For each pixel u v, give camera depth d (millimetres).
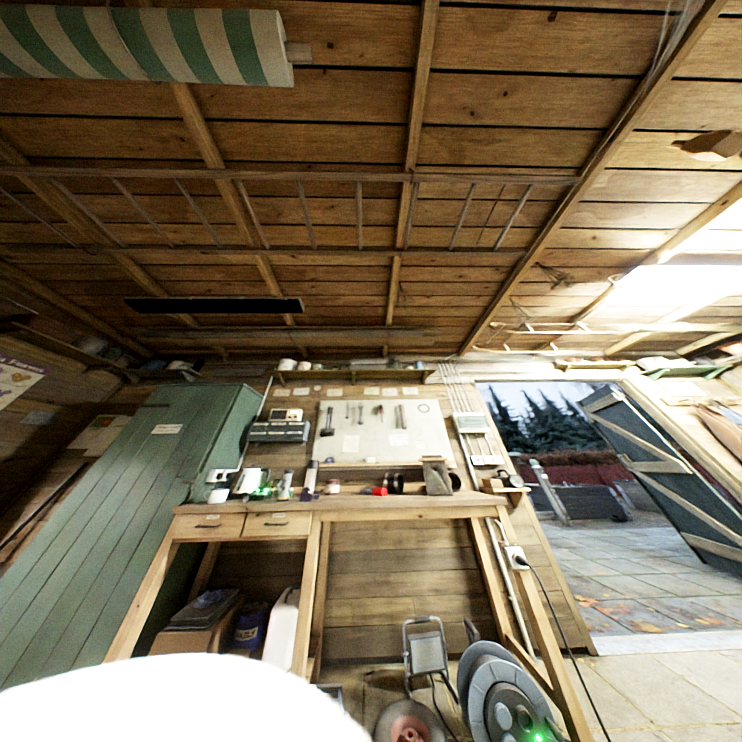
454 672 950
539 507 4093
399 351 2398
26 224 1184
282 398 1978
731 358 2027
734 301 1819
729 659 984
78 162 964
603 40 723
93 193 1079
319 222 1205
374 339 1922
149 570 881
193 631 847
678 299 1785
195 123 817
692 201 1151
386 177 897
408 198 1047
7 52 600
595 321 2011
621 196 1124
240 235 1259
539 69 771
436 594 1145
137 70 640
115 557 964
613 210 1182
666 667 954
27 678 749
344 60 747
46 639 807
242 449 1628
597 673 932
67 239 1125
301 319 1904
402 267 1469
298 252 1198
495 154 970
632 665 965
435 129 897
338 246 1345
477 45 726
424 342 1984
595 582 1644
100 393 1884
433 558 1243
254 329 1837
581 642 1043
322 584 1111
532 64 762
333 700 718
